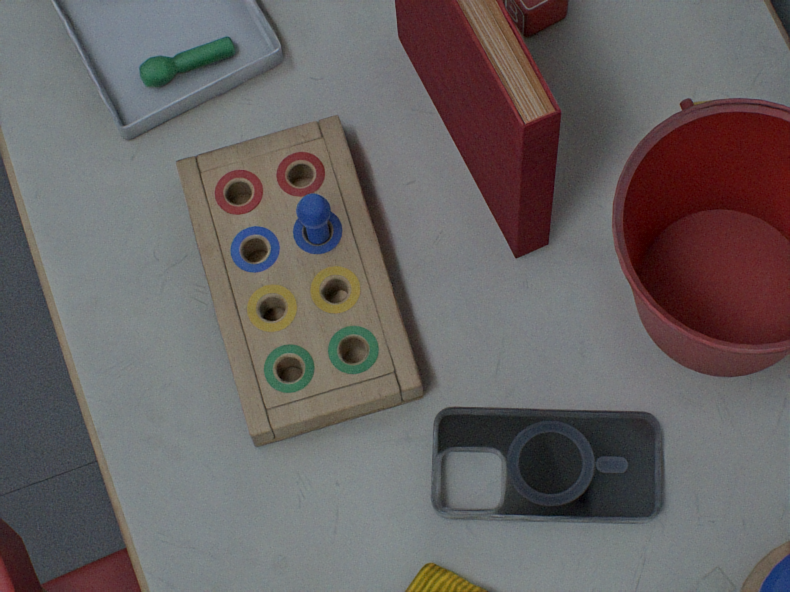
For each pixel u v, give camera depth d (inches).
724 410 47.97
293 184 50.38
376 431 48.13
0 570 45.54
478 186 50.27
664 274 49.20
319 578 46.81
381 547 47.04
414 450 47.91
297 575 46.85
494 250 49.79
